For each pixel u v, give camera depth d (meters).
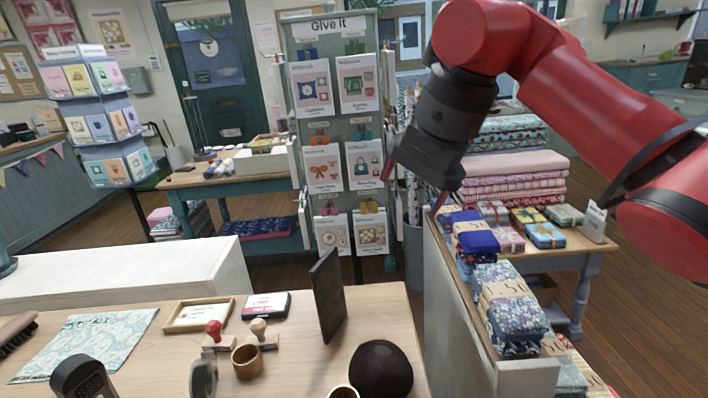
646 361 1.478
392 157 0.501
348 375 0.558
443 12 0.345
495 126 1.686
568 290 1.909
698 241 0.222
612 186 0.297
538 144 1.729
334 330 0.670
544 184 1.576
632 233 0.277
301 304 0.762
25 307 0.881
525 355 0.617
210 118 4.258
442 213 1.031
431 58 0.422
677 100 2.286
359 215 1.178
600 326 1.665
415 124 0.466
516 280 0.685
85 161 2.188
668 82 3.550
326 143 1.088
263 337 0.649
